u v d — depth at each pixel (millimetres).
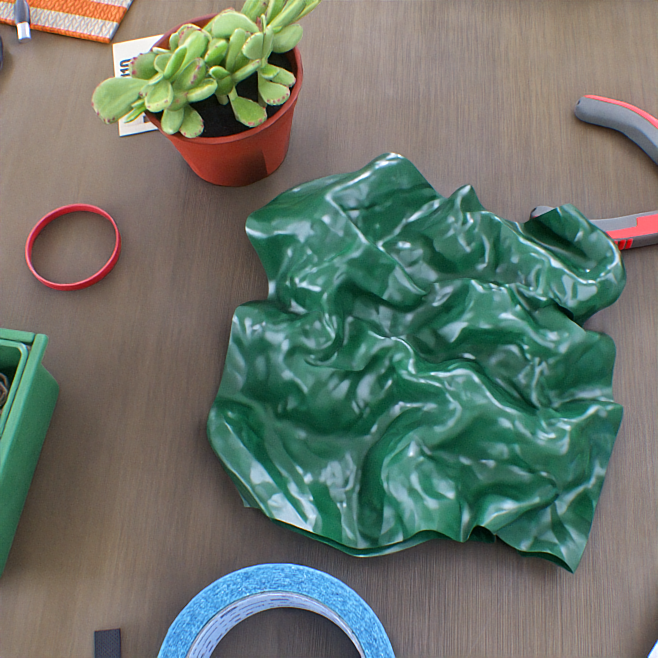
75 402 469
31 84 566
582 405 433
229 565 427
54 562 433
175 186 524
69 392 471
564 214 467
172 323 486
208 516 438
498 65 550
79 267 504
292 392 443
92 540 436
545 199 506
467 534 399
